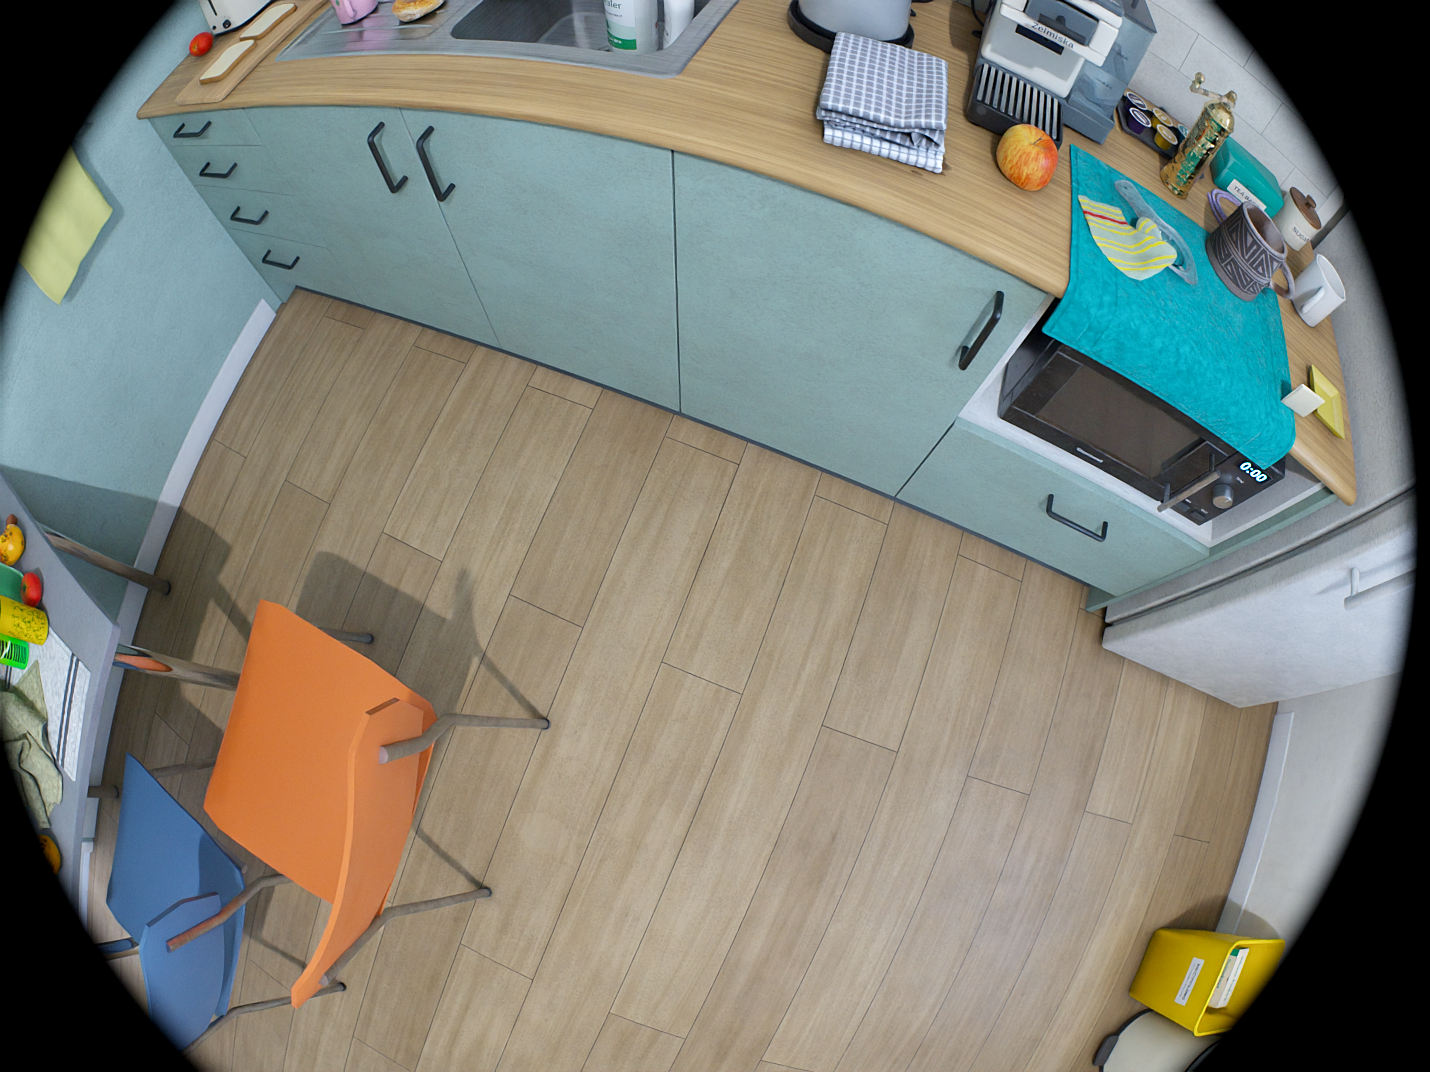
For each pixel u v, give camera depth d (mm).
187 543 1451
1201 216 668
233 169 978
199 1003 575
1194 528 937
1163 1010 931
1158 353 606
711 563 1449
